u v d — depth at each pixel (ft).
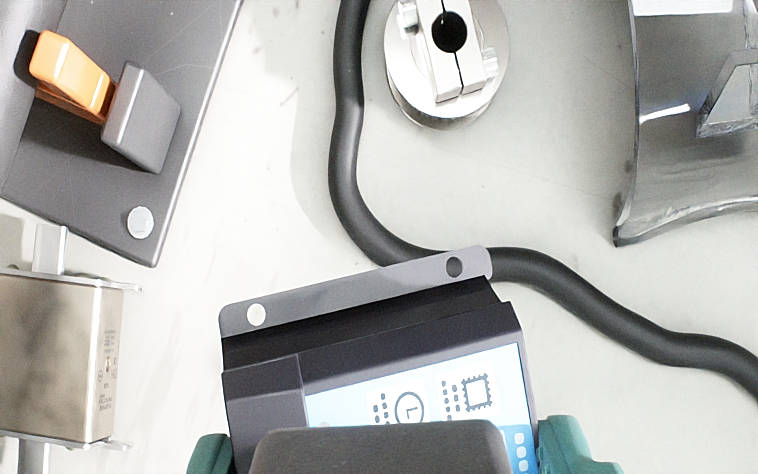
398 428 0.361
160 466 1.085
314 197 1.101
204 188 1.106
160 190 1.088
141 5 1.104
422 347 0.643
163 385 1.091
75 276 1.049
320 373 0.634
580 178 1.093
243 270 1.098
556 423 0.644
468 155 1.099
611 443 1.071
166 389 1.091
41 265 1.051
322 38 1.114
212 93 1.106
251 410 0.605
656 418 1.071
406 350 0.642
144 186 1.088
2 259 1.108
